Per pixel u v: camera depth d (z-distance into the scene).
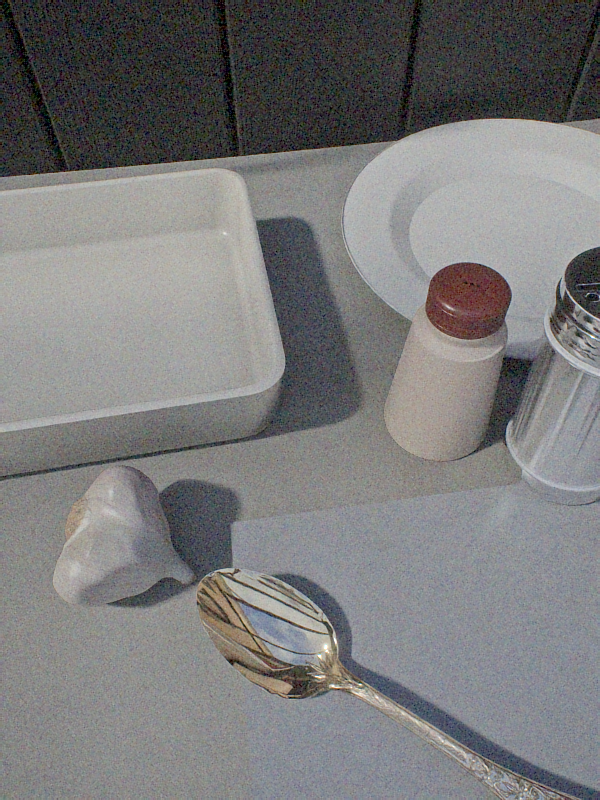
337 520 0.349
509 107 0.562
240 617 0.305
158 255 0.471
